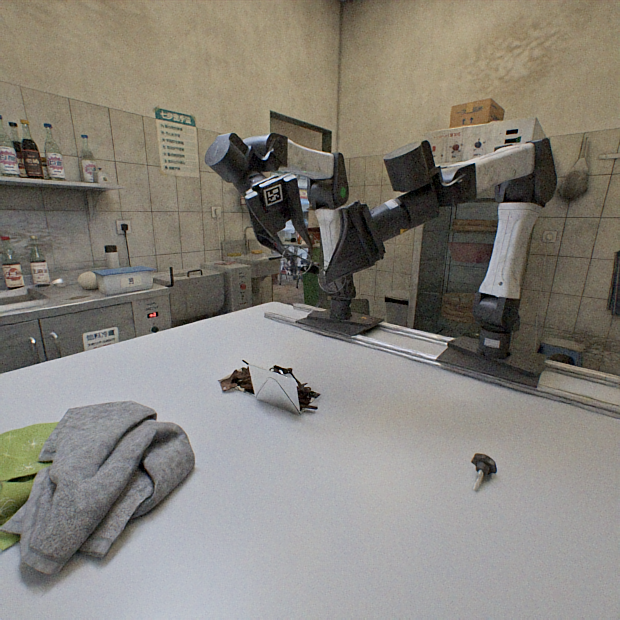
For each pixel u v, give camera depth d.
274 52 2.820
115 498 0.368
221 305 2.396
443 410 0.600
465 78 2.802
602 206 2.420
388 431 0.540
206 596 0.303
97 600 0.301
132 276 1.653
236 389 0.654
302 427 0.548
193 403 0.612
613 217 2.395
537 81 2.515
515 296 0.699
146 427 0.479
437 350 0.869
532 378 0.666
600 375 0.700
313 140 7.189
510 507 0.400
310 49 3.137
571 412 0.598
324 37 3.254
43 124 1.749
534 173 0.630
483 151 2.167
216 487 0.424
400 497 0.412
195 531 0.365
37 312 1.358
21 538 0.335
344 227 0.519
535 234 2.703
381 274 3.662
